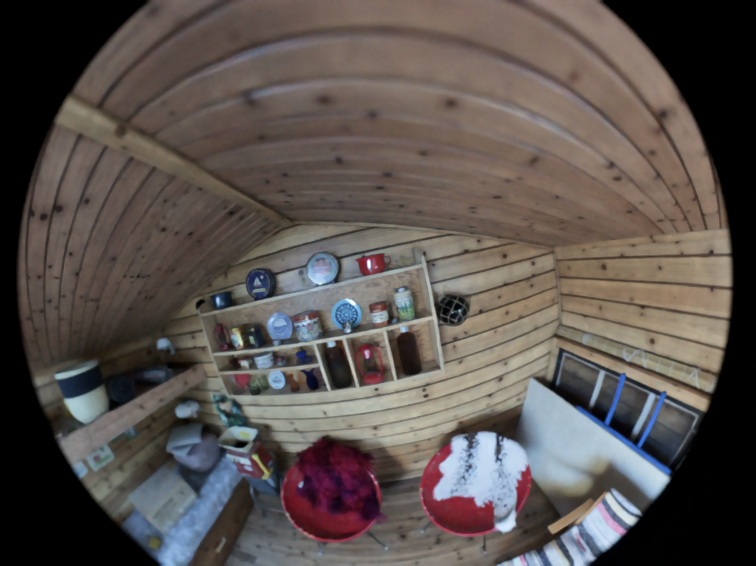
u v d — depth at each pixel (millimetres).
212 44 96
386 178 605
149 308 893
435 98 249
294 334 1270
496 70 158
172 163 324
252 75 181
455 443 1046
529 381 1290
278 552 503
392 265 1253
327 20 111
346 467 1033
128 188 276
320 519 751
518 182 486
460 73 184
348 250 1257
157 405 712
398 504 1040
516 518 558
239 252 1223
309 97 257
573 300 1103
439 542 593
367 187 690
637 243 499
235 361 1190
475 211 820
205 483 782
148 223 443
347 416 1303
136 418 502
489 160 408
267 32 111
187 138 286
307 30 122
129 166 233
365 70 202
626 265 603
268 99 245
